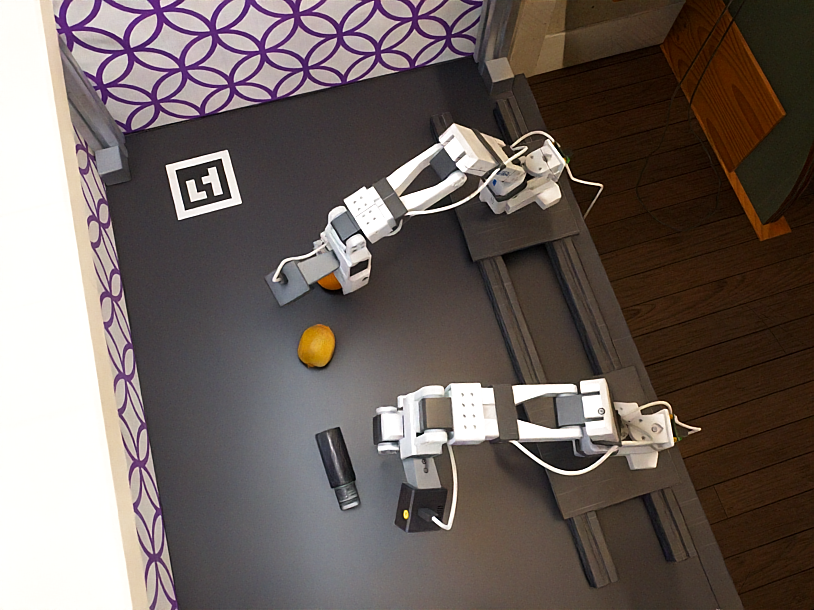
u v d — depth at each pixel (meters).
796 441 1.786
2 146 0.223
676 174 2.033
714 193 2.016
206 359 0.948
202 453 0.907
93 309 0.214
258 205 1.026
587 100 2.108
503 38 1.039
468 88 1.103
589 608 0.859
